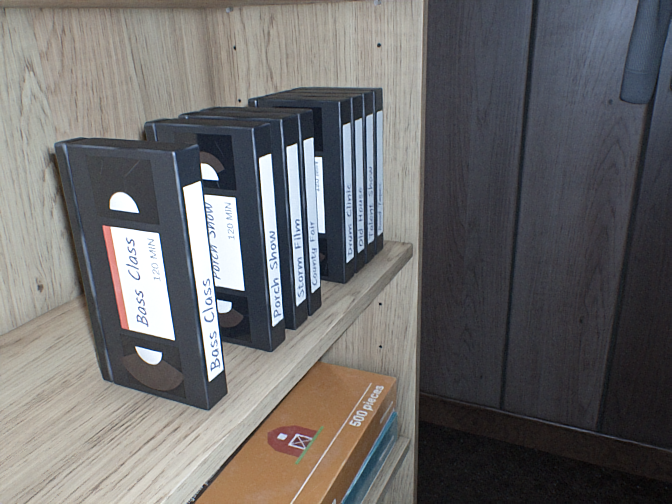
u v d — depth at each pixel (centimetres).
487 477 129.1
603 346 122.3
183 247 37.8
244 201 45.2
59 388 45.8
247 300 48.6
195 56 73.6
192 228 37.8
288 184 48.3
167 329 41.1
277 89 73.5
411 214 71.7
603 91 106.0
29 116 54.1
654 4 89.4
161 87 68.9
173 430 40.6
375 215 67.4
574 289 120.7
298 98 57.7
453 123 119.5
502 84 112.9
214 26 74.2
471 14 111.0
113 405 43.5
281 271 51.3
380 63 66.8
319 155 57.9
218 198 46.2
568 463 132.2
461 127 119.1
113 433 40.5
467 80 115.4
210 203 46.7
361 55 67.4
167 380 43.0
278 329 50.0
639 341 118.8
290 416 72.4
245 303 48.8
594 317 121.0
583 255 117.6
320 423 71.0
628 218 111.6
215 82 77.0
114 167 37.9
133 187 37.8
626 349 120.5
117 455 38.4
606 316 119.9
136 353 43.4
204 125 44.4
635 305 116.7
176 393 43.1
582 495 123.3
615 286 117.0
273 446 67.4
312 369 82.0
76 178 39.7
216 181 45.7
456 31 113.1
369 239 66.4
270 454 66.2
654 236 110.8
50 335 53.9
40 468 37.5
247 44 73.1
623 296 117.0
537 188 116.9
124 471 37.0
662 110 103.1
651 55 93.7
